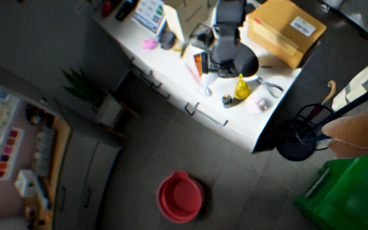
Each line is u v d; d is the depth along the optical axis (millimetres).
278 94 850
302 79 1923
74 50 345
